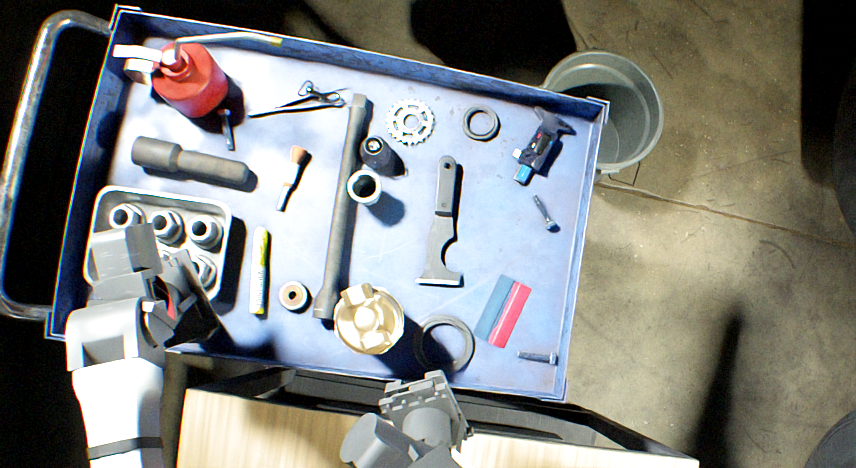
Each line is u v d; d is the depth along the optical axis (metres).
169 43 0.700
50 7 1.184
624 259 1.831
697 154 1.915
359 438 0.561
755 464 2.017
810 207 2.081
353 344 0.712
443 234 0.854
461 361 0.872
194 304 0.603
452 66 1.622
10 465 1.189
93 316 0.426
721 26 1.941
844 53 2.136
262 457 0.809
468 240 0.877
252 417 0.804
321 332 0.801
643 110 1.607
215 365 1.407
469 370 0.882
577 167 0.936
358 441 0.559
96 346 0.423
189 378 1.381
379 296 0.708
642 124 1.625
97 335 0.422
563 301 0.933
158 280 0.526
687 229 1.907
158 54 0.607
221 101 0.725
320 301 0.767
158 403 0.465
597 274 1.800
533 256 0.914
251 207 0.758
